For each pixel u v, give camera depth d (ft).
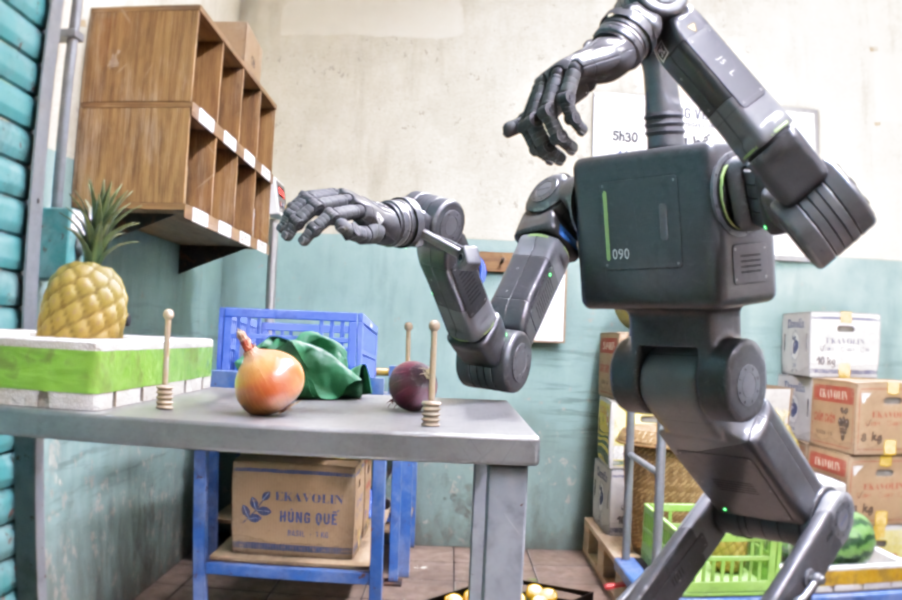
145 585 10.209
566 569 12.242
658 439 8.422
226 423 3.277
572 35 13.646
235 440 3.269
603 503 12.461
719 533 6.113
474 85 13.635
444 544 13.459
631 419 9.919
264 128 11.683
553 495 13.467
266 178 11.262
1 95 6.034
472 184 13.595
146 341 3.935
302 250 13.586
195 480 8.272
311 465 8.583
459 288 4.557
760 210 4.385
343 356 4.859
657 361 5.256
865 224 3.407
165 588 10.329
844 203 3.366
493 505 3.290
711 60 3.445
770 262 4.966
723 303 4.716
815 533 5.338
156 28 7.922
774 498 5.438
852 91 13.599
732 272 4.747
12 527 6.477
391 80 13.645
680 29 3.461
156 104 7.903
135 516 9.896
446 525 13.466
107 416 3.279
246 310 8.152
